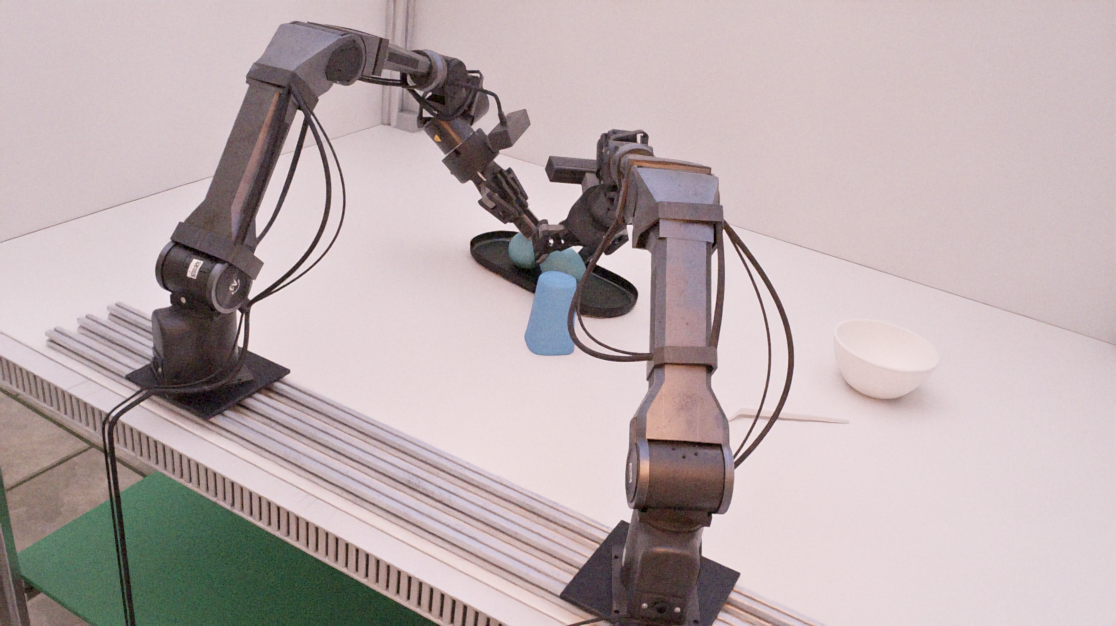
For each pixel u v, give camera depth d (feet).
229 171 3.333
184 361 3.391
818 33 5.215
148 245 4.608
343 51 3.465
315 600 5.067
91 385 3.552
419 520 3.022
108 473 3.349
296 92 3.302
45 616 5.686
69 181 4.663
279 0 5.493
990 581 3.208
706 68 5.590
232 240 3.287
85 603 4.834
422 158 6.205
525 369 4.043
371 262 4.757
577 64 5.980
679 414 2.672
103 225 4.738
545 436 3.630
